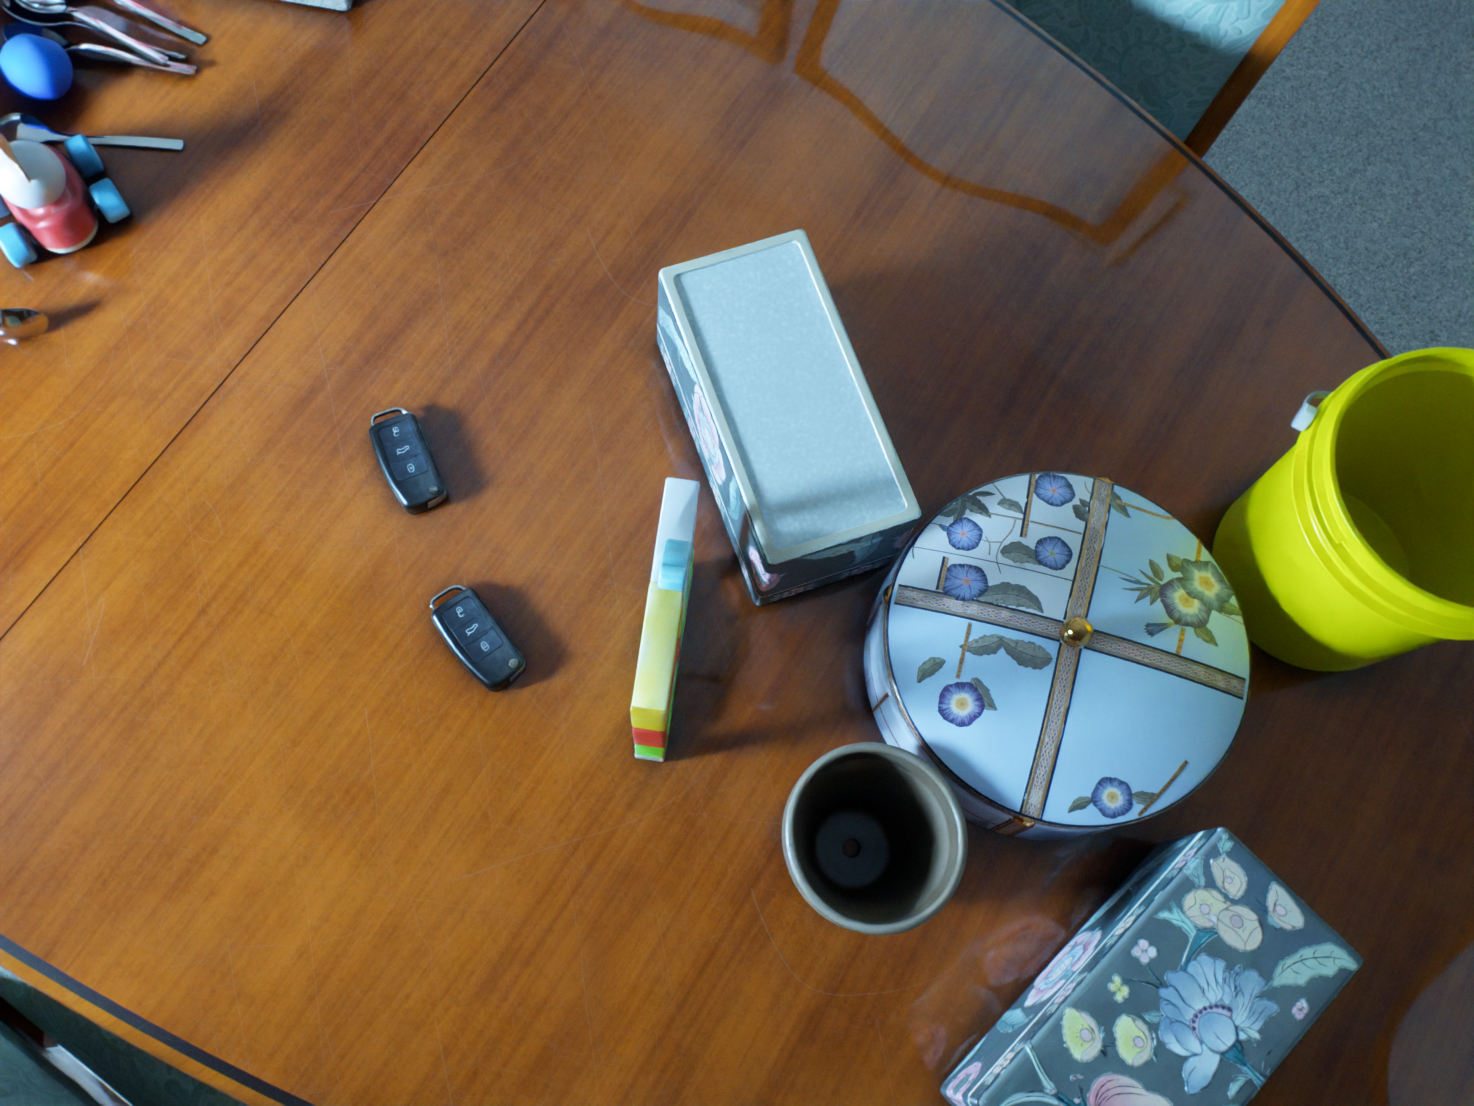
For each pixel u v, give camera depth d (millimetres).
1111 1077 789
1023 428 1031
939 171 1098
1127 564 896
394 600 965
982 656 871
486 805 923
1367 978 917
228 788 919
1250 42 1217
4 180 966
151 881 898
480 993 886
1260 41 1215
